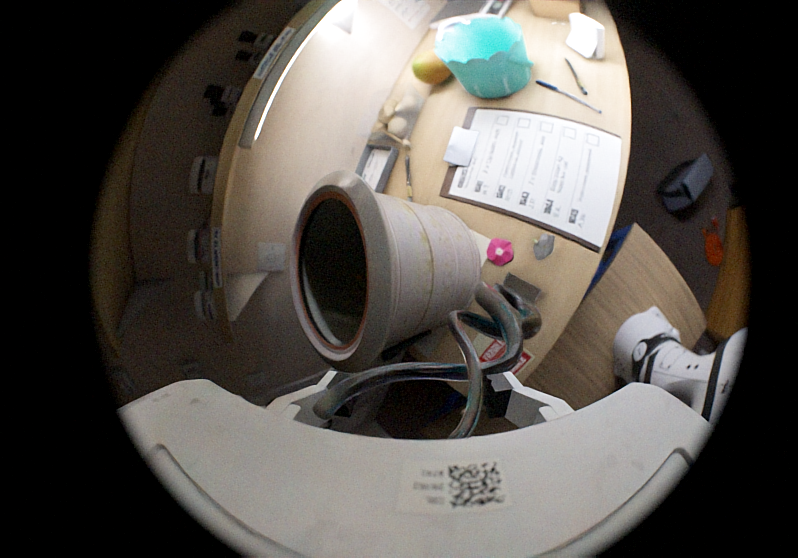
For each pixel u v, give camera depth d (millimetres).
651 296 220
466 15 211
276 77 129
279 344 591
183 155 143
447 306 283
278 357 605
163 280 186
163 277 189
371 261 154
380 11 203
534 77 217
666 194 377
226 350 406
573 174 224
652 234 539
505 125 277
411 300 201
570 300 249
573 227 237
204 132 160
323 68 271
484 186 319
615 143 162
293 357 671
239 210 328
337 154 465
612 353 278
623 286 269
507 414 70
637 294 245
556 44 148
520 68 188
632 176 567
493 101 282
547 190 255
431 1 222
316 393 65
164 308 199
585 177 212
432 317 262
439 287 240
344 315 334
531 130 251
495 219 316
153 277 160
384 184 459
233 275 366
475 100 303
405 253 190
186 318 268
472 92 290
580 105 183
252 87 107
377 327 159
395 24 267
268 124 276
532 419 58
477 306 346
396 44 332
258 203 362
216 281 194
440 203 378
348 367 195
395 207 211
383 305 154
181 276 239
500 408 71
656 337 153
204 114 133
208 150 193
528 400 61
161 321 190
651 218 530
